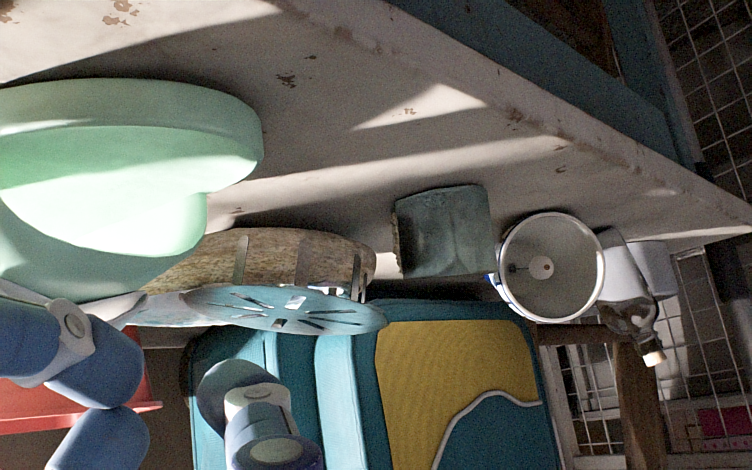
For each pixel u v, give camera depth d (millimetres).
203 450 523
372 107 238
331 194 320
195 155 220
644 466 1005
